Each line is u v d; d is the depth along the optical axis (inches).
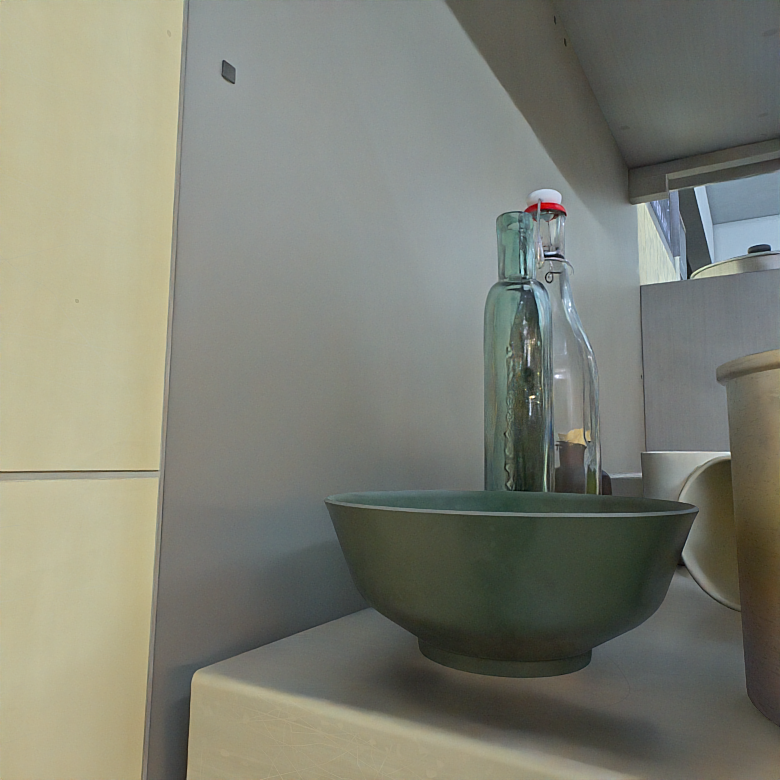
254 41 12.20
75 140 8.85
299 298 13.02
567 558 7.85
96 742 8.70
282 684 8.60
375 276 15.70
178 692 9.91
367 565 9.07
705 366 49.63
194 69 10.83
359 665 9.42
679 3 32.08
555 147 31.26
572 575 7.92
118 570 9.10
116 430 9.18
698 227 129.62
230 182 11.44
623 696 8.34
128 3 9.74
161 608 9.70
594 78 38.31
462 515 7.85
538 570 7.87
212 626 10.57
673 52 35.86
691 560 14.38
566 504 12.73
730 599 13.49
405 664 9.50
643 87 39.18
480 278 21.79
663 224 71.65
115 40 9.51
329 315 13.91
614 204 44.38
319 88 14.00
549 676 9.05
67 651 8.40
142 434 9.56
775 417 7.48
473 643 8.64
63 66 8.76
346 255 14.61
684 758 6.63
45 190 8.44
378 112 16.22
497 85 24.24
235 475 11.19
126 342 9.40
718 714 7.81
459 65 21.05
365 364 15.10
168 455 9.95
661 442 50.63
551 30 31.60
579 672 9.26
